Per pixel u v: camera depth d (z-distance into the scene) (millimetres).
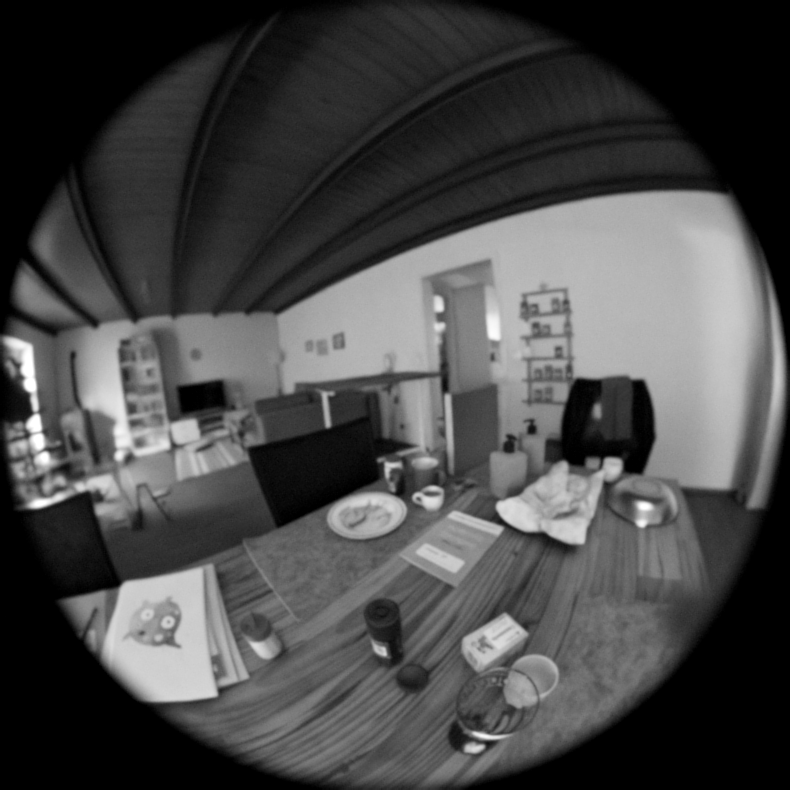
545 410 2087
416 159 1319
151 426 3551
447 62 559
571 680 165
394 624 240
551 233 1748
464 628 308
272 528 1722
